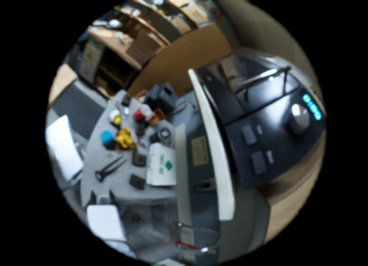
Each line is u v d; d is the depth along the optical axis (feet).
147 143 1.552
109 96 2.832
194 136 2.079
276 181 0.403
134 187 0.908
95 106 2.277
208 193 1.204
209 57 2.067
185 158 1.893
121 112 1.237
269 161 0.205
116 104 1.166
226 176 0.292
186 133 2.291
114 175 0.740
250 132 0.311
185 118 2.617
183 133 2.323
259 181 0.196
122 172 0.877
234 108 0.434
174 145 2.279
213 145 0.405
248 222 0.400
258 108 0.336
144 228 0.664
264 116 0.295
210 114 0.510
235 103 0.442
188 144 2.073
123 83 2.657
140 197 0.880
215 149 0.389
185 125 2.466
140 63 2.136
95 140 0.670
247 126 0.332
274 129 0.237
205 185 1.139
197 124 2.204
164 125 2.251
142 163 1.165
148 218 0.962
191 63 2.278
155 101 2.123
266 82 0.329
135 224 0.616
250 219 0.425
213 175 1.352
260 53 1.683
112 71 2.105
